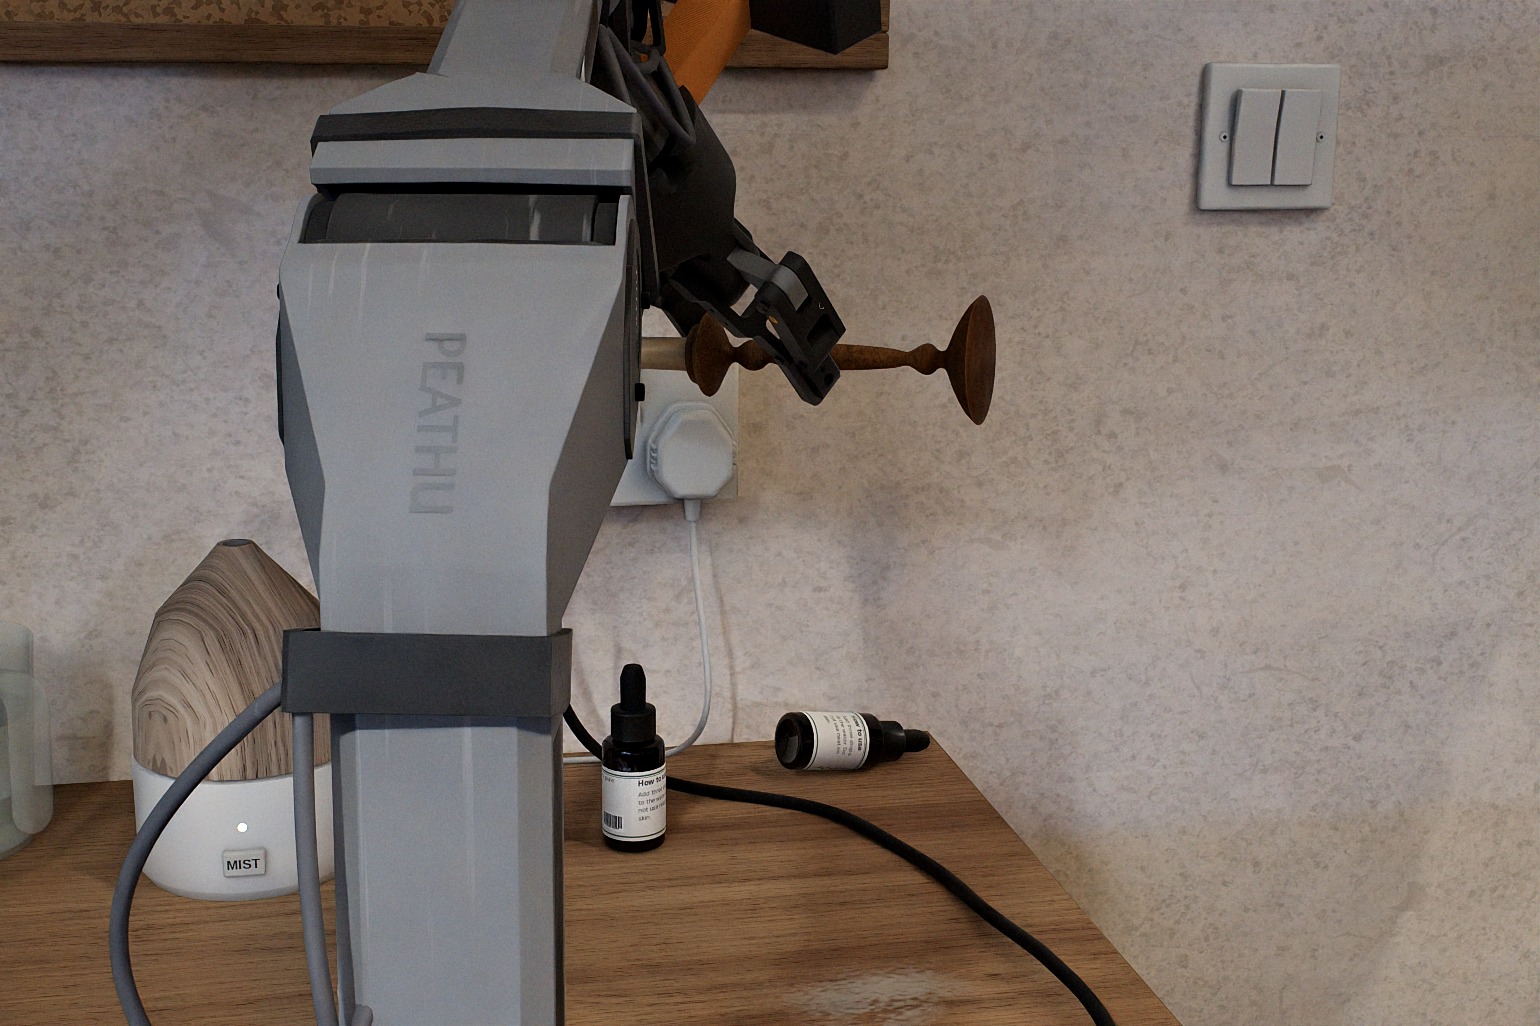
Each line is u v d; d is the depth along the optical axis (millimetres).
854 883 952
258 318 1042
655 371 1061
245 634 909
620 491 1072
